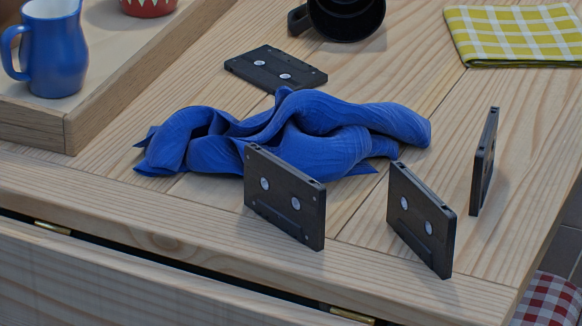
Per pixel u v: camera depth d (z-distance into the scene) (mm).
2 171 1232
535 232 1162
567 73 1441
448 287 1088
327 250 1131
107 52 1438
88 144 1280
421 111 1355
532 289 1530
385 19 1553
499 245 1143
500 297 1077
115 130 1305
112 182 1219
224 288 1128
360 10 1537
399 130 1254
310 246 1132
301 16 1531
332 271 1104
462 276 1102
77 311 1198
